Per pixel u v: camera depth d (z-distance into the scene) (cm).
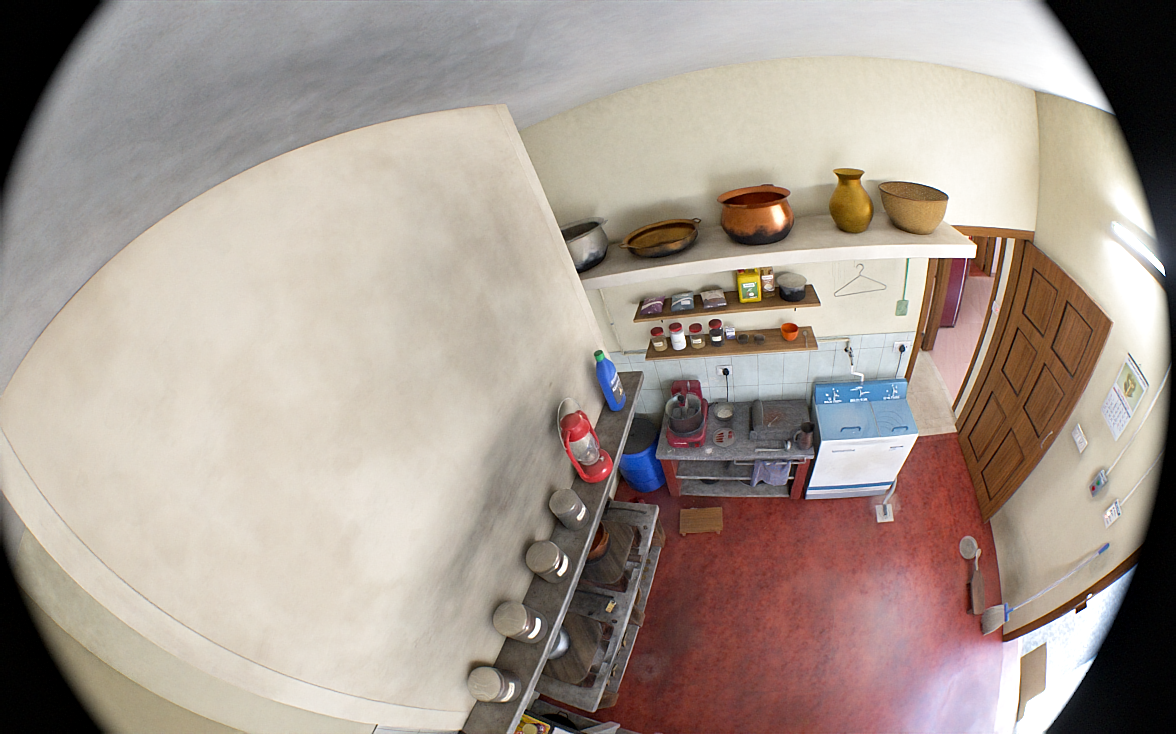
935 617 99.0
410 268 62.7
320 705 28.7
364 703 36.4
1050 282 53.4
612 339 264.1
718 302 190.4
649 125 152.9
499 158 87.9
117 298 15.0
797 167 137.0
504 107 89.4
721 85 124.1
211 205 26.8
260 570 30.6
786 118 122.1
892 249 103.3
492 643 71.6
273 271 38.0
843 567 174.3
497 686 56.6
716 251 151.1
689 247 165.4
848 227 119.9
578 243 174.1
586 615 179.7
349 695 34.7
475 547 72.4
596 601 185.6
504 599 78.7
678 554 246.3
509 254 91.6
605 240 183.5
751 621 178.8
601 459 110.3
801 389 227.6
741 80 118.1
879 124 98.0
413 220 62.8
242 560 28.5
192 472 24.9
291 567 35.5
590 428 113.5
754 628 173.6
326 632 36.7
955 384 216.0
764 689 133.9
